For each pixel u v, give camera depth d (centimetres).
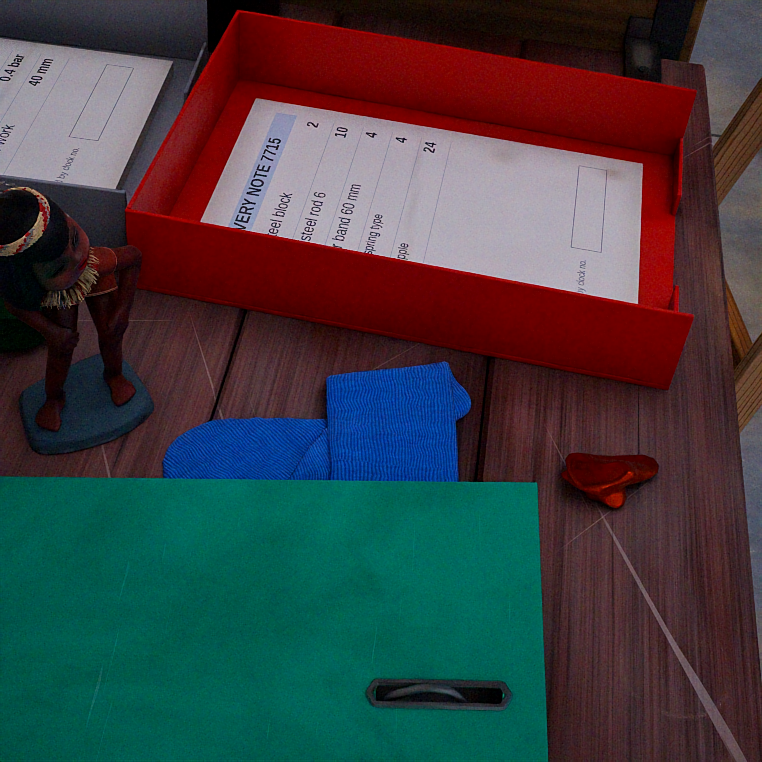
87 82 93.3
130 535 60.2
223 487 62.1
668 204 90.5
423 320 77.2
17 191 55.5
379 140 93.0
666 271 85.1
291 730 52.4
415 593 57.0
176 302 79.4
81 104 91.2
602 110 93.2
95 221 78.6
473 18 108.3
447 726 52.2
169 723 52.9
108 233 79.2
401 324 77.8
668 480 72.3
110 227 78.8
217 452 70.5
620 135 94.4
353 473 69.3
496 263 84.1
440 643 55.1
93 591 58.0
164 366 75.3
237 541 59.7
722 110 262.2
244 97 95.6
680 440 74.6
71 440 69.6
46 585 58.4
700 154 96.1
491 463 72.1
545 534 68.7
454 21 108.7
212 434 71.4
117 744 52.3
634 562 67.9
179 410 72.9
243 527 60.2
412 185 89.4
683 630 65.0
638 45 106.3
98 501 61.9
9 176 76.9
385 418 72.3
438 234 85.7
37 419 69.8
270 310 79.0
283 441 71.5
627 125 93.7
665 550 68.6
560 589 66.2
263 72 96.5
